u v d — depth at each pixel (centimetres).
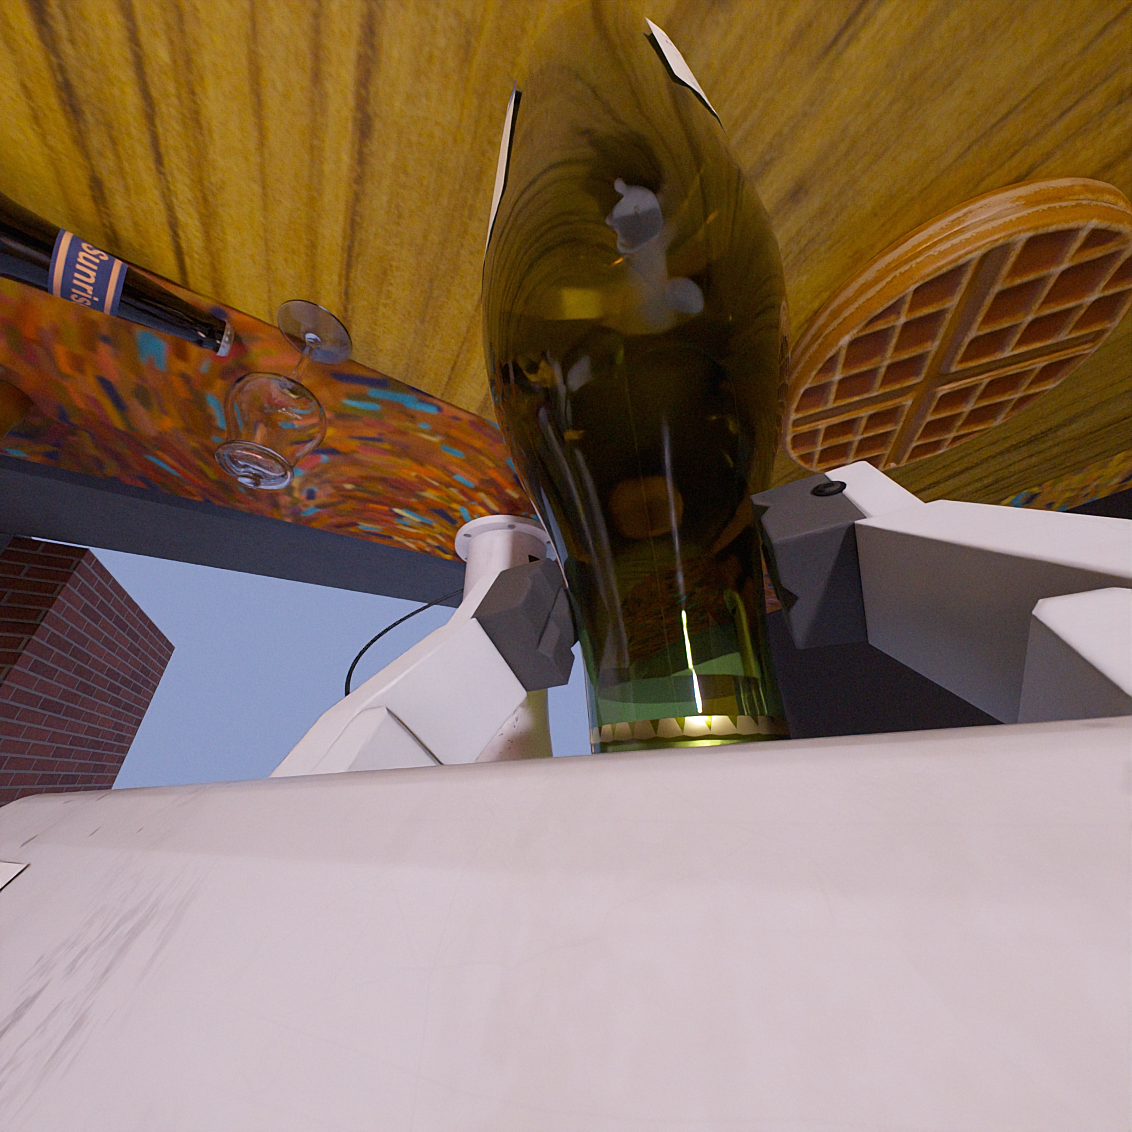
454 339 24.8
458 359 26.0
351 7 14.0
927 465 37.5
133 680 288.7
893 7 14.4
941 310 20.7
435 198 18.7
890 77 15.9
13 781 191.6
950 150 17.9
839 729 59.6
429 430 31.4
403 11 14.1
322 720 5.2
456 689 5.9
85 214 18.7
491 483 37.5
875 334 21.7
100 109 15.8
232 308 22.7
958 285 19.5
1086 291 20.1
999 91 16.3
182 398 27.9
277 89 15.6
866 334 21.6
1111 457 37.6
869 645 58.9
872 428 28.0
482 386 27.9
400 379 27.2
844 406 26.4
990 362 23.9
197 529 191.5
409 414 29.9
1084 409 32.0
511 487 38.1
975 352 23.0
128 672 277.9
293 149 17.1
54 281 17.9
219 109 16.0
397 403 29.0
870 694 57.4
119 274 19.1
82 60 14.8
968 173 18.6
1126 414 32.7
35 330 23.4
